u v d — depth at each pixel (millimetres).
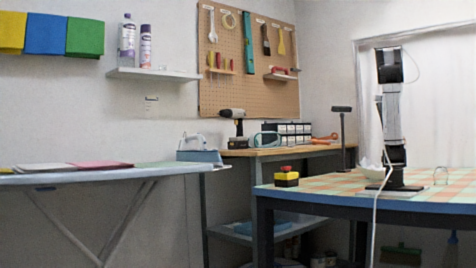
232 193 2061
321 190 1230
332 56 2319
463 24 1431
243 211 2112
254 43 2209
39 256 1299
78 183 1186
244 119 2151
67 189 1423
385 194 988
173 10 1838
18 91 1290
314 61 2431
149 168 1286
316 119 2427
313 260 2019
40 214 1327
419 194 977
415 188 979
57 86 1414
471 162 1461
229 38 2070
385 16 2006
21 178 956
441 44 1575
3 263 1179
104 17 1570
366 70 1954
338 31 2275
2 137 1236
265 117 2242
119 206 1589
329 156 2346
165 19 1803
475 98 1444
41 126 1359
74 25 1397
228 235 1716
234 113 1860
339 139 2288
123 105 1632
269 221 1386
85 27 1432
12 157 1262
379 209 997
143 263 1647
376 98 1452
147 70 1558
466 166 1489
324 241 2357
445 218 828
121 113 1624
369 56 1926
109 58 1588
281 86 2361
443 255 1624
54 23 1332
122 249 1579
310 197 1192
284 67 2393
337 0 2266
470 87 1466
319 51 2397
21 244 1250
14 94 1278
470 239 1583
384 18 2013
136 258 1624
